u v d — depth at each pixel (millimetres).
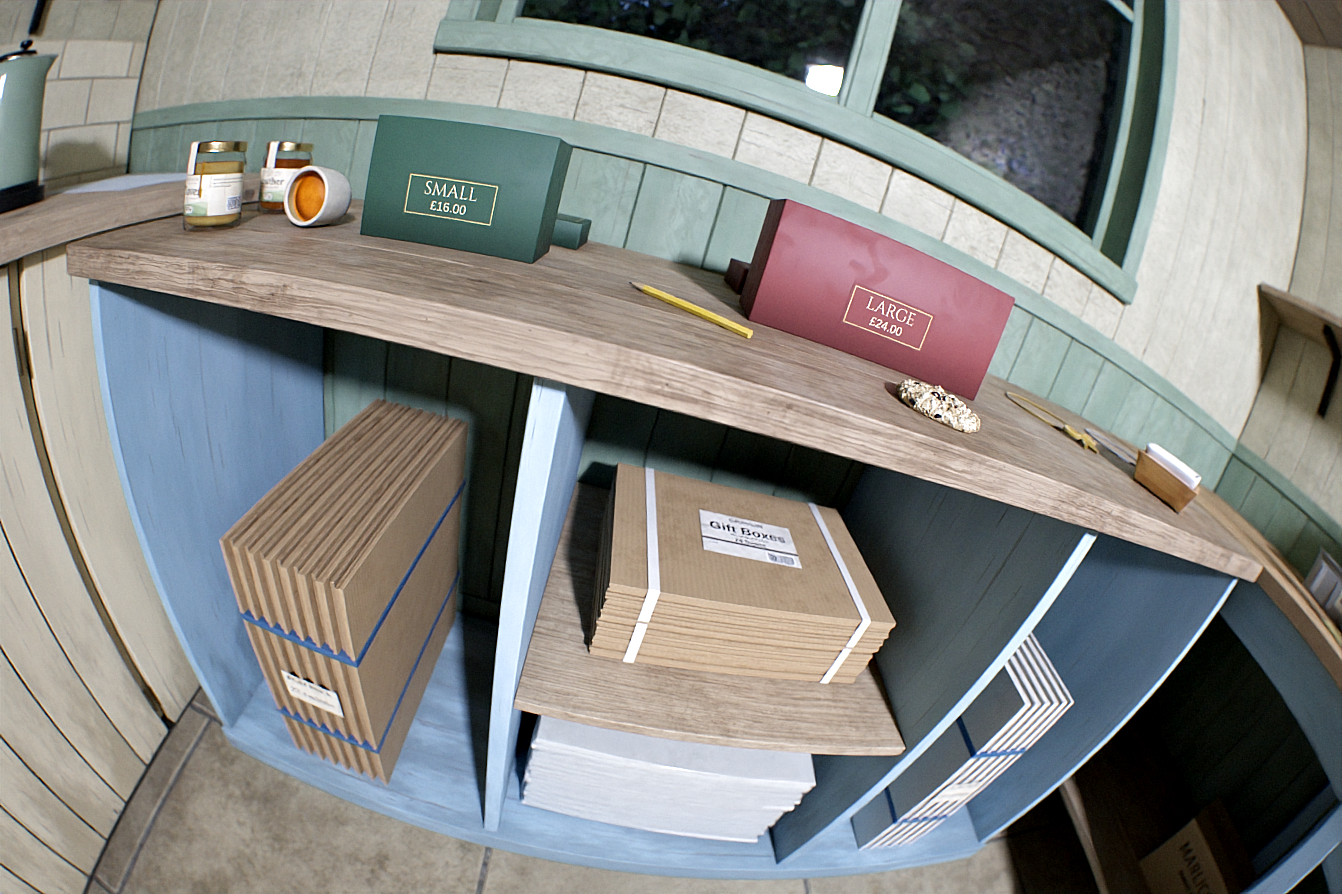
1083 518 324
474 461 892
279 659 527
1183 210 592
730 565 593
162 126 582
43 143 338
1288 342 610
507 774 646
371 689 562
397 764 697
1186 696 782
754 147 654
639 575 538
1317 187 381
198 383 486
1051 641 789
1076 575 776
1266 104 385
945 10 1356
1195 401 771
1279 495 627
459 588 1030
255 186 546
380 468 648
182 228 332
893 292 432
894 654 626
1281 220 515
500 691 465
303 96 597
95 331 302
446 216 413
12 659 212
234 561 462
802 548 663
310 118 621
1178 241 623
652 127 647
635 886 667
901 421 308
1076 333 732
